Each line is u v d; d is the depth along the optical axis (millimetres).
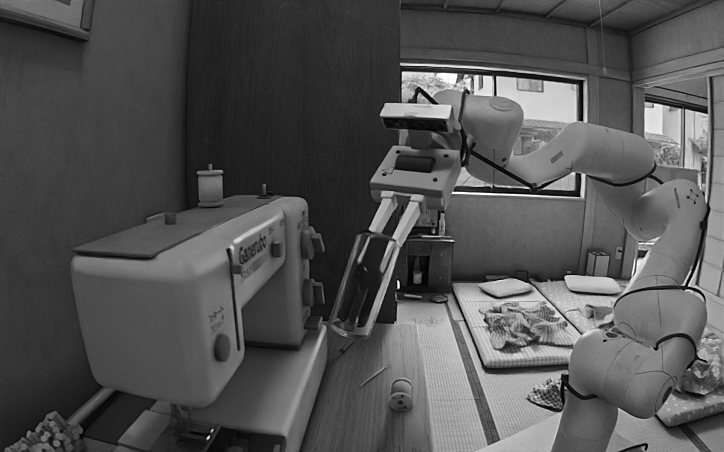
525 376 1857
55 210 461
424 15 3088
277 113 817
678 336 408
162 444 332
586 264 3326
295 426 417
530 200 3303
